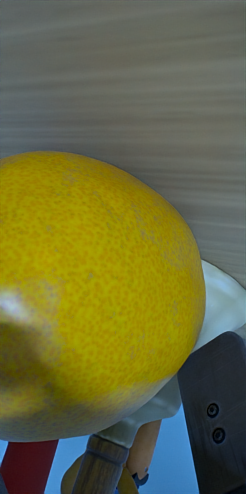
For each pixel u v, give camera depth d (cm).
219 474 9.9
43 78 11.2
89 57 10.0
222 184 12.4
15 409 8.2
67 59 10.3
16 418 8.4
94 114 11.7
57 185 9.2
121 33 9.2
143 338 9.0
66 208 8.8
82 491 16.4
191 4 8.1
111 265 8.6
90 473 16.6
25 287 7.8
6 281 7.8
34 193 8.9
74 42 9.8
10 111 12.9
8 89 12.1
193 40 8.7
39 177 9.3
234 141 10.8
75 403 8.6
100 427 10.0
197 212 14.1
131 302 8.8
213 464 10.1
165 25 8.6
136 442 22.5
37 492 26.1
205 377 11.7
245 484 9.4
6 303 7.7
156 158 12.4
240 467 9.6
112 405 9.3
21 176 9.3
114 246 8.8
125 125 11.7
